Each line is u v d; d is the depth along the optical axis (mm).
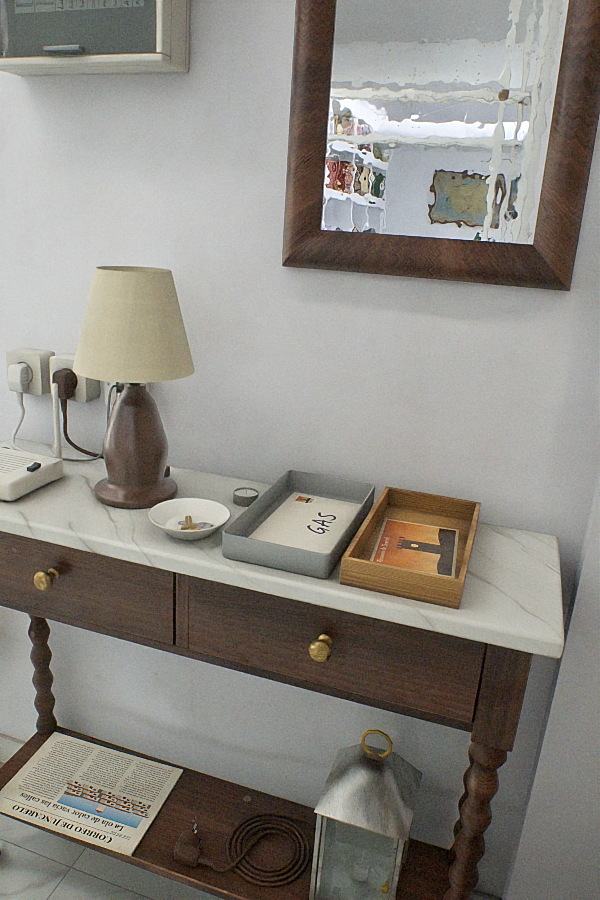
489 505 1023
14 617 1418
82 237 1116
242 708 1288
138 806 1238
